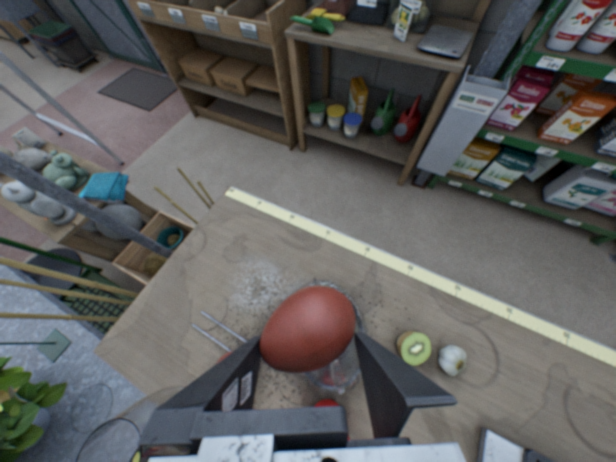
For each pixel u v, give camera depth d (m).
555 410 0.357
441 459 0.067
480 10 1.032
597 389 0.366
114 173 1.078
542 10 0.971
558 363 0.385
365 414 0.365
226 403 0.098
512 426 0.350
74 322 0.644
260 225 0.536
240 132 1.959
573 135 1.018
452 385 0.378
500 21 1.068
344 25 1.104
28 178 0.371
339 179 1.675
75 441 0.520
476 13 1.045
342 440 0.074
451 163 1.211
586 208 1.323
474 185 1.431
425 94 1.482
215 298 0.461
